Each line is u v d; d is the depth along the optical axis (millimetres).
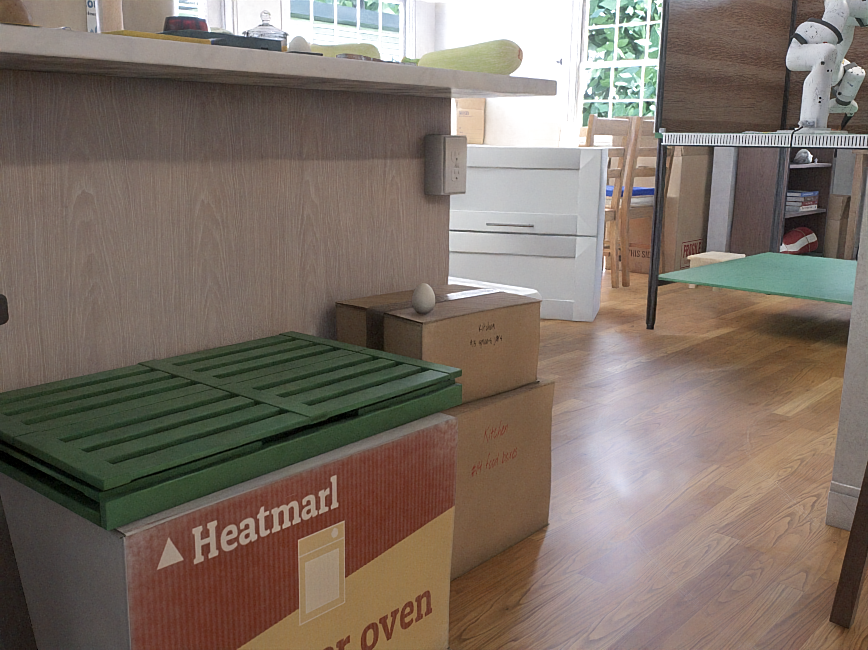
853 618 1459
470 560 1627
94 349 1347
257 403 1172
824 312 4175
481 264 3961
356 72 1313
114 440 1021
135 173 1353
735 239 5290
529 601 1528
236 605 1028
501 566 1651
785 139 3198
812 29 3223
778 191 4521
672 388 2856
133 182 1353
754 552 1722
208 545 984
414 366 1362
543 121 7758
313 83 1419
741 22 3993
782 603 1533
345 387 1243
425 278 1897
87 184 1299
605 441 2344
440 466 1279
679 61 3640
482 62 1630
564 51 7488
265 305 1581
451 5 8252
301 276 1634
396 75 1376
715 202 5308
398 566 1243
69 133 1267
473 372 1599
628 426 2470
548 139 7159
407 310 1577
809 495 2004
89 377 1276
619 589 1573
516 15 7781
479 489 1616
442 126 1863
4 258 1225
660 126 3575
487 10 7984
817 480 2094
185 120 1404
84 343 1333
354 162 1691
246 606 1040
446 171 1812
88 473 912
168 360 1378
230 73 1215
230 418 1100
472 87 1517
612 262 4752
